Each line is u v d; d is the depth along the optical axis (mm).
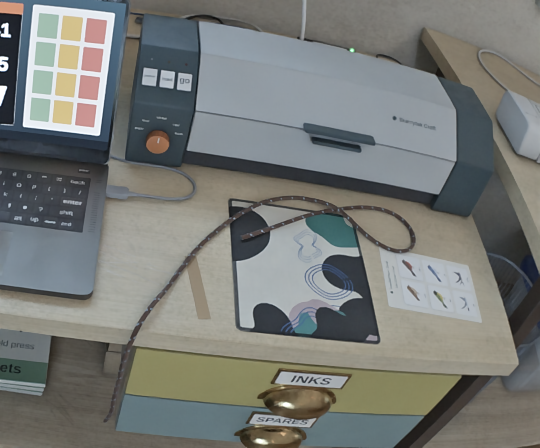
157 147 788
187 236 751
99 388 1241
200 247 735
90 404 1215
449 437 1207
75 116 778
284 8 1122
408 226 801
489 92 939
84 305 668
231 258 734
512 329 783
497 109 862
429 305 713
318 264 740
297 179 837
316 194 830
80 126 785
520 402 1273
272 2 1116
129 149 812
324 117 760
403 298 717
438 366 667
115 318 661
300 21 1138
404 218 819
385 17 1097
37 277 674
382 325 686
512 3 983
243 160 823
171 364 695
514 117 805
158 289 692
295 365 681
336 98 762
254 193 816
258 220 781
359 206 815
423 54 1142
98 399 1224
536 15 981
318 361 671
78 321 654
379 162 783
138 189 798
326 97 761
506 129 833
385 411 751
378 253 766
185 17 1128
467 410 1257
